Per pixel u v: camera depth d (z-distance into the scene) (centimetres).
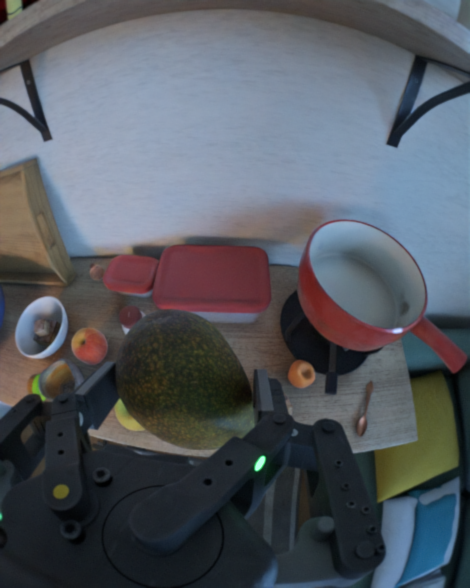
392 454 55.9
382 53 18.6
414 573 29.1
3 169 31.9
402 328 26.7
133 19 16.4
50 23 7.0
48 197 41.8
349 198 41.4
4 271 53.2
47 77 20.8
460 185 32.8
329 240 41.0
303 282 33.4
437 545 33.0
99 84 24.4
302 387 39.9
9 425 6.2
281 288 54.4
